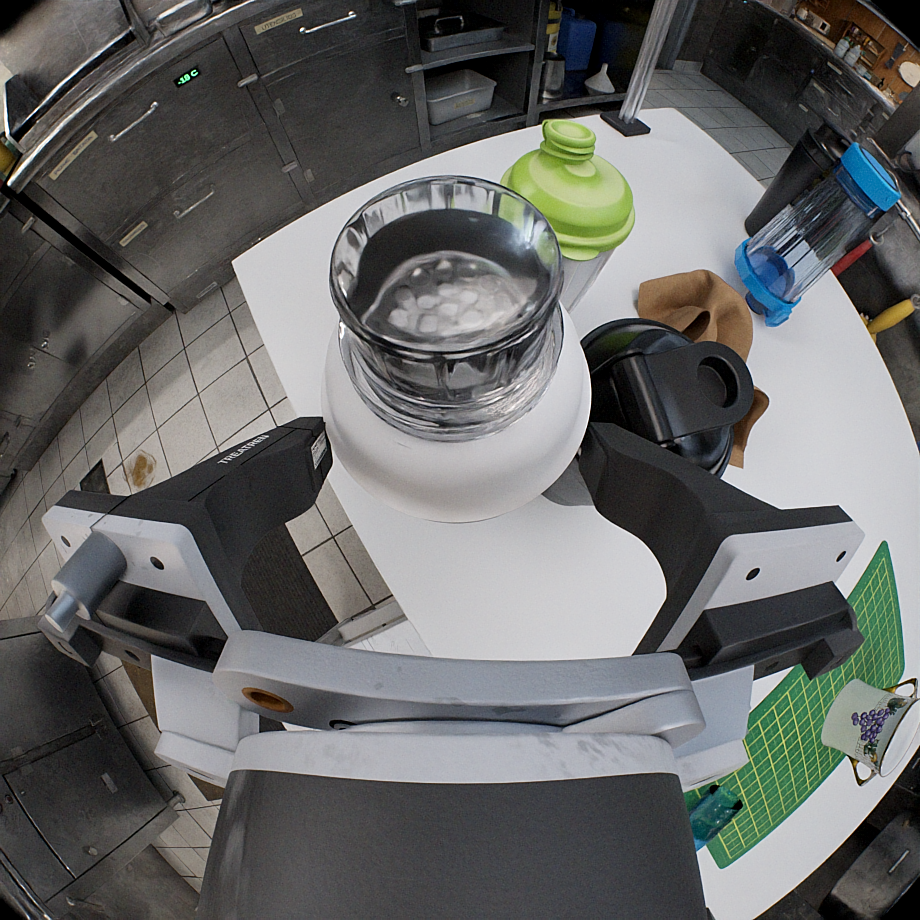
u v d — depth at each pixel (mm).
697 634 52
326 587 1004
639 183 373
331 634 807
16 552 1060
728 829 242
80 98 291
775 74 906
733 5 654
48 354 794
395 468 91
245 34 389
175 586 51
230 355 1123
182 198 724
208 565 54
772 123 1270
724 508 71
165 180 636
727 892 211
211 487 76
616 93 1030
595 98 1038
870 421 314
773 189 274
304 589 1002
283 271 367
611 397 146
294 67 550
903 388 380
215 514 76
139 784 736
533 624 306
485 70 992
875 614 272
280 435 103
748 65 1016
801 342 334
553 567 312
